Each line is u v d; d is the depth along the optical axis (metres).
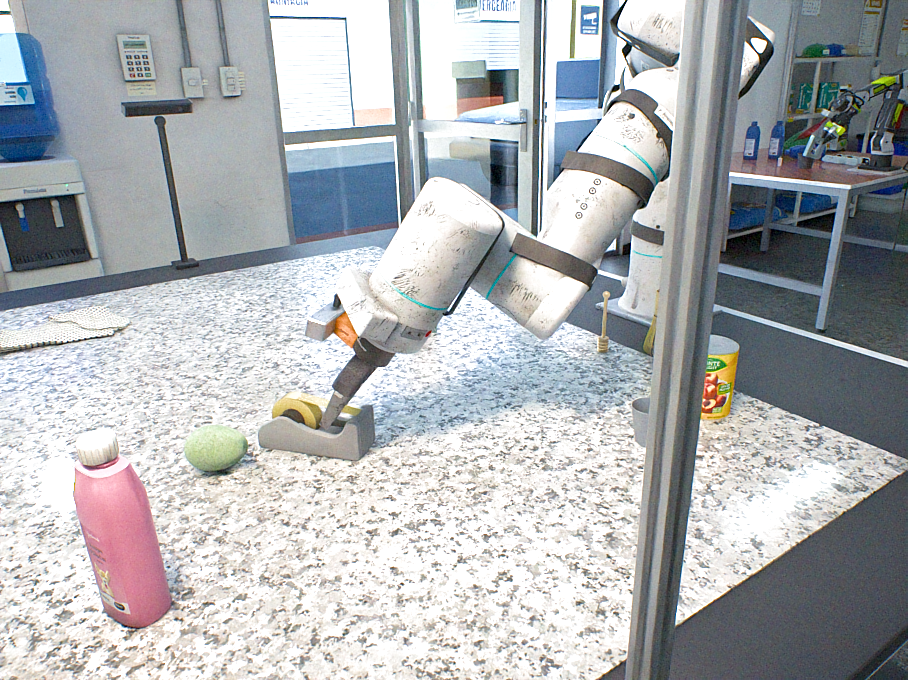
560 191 0.803
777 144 3.786
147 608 0.605
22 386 1.111
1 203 2.346
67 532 0.745
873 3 5.599
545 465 0.845
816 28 5.244
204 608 0.632
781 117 4.303
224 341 1.278
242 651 0.583
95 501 0.563
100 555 0.588
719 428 0.919
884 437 0.889
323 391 1.062
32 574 0.682
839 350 1.162
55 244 2.476
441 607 0.625
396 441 0.911
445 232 0.708
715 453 0.860
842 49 4.970
